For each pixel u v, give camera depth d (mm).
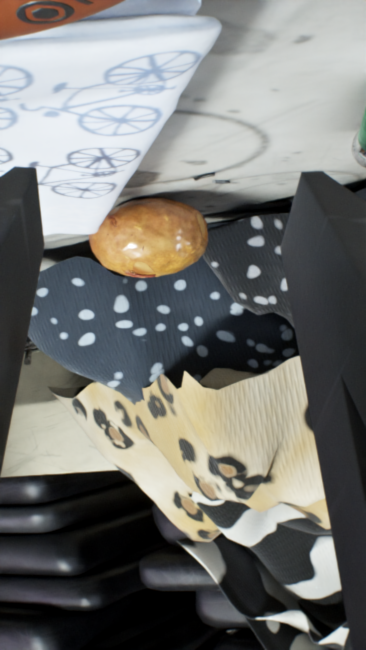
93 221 308
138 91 188
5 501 956
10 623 932
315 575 492
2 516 962
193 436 391
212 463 387
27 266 68
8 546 963
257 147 301
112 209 356
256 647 792
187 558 803
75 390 550
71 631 928
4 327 62
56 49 157
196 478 404
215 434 375
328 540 483
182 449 405
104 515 1011
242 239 395
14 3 120
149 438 452
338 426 63
